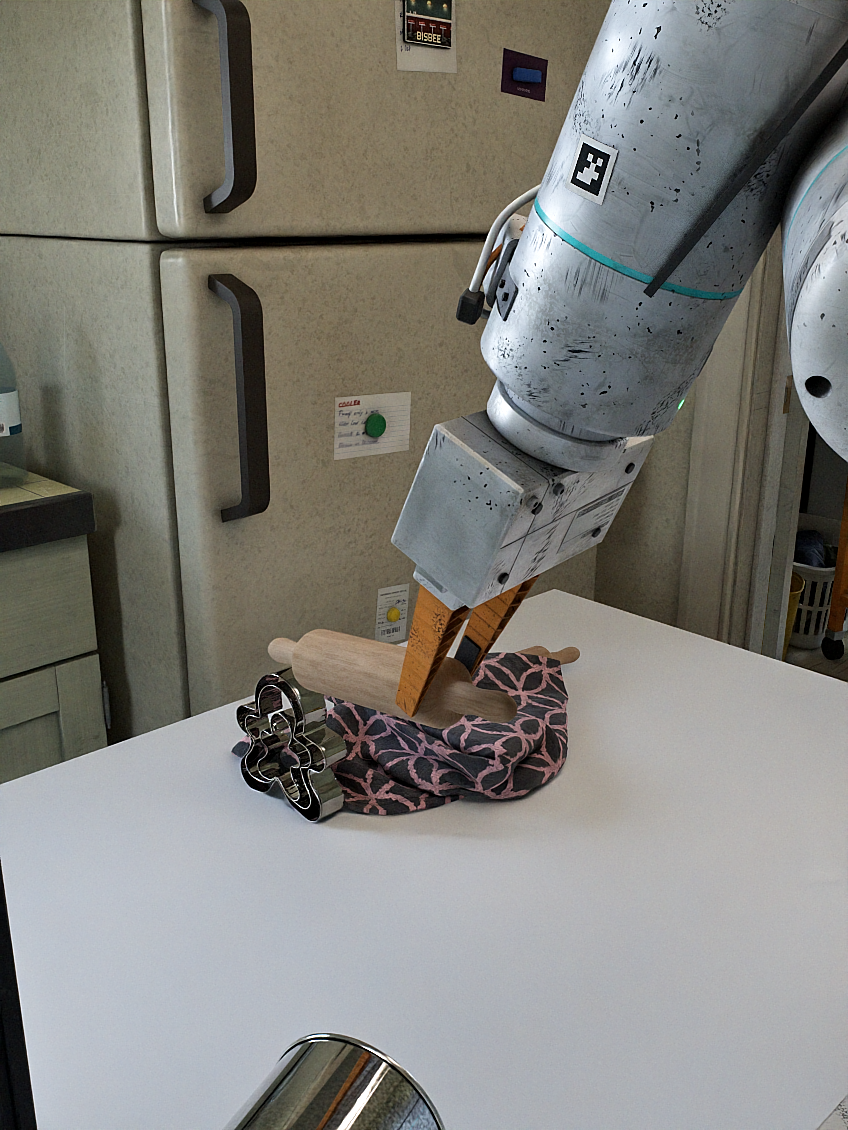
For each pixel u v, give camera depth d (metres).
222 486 1.206
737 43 0.379
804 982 0.723
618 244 0.426
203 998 0.704
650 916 0.789
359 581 1.393
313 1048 0.532
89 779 0.970
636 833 0.893
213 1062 0.651
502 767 0.898
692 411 1.849
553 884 0.825
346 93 1.206
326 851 0.865
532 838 0.885
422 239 1.435
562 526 0.537
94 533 1.380
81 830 0.891
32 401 1.421
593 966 0.736
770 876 0.837
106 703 1.363
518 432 0.498
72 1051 0.659
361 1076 0.512
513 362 0.473
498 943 0.759
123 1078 0.639
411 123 1.283
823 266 0.307
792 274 0.344
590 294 0.440
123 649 1.394
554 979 0.724
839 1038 0.674
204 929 0.771
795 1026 0.684
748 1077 0.643
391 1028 0.680
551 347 0.458
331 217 1.230
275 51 1.130
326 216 1.225
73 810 0.920
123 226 1.176
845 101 0.422
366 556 1.391
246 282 1.168
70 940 0.758
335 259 1.248
